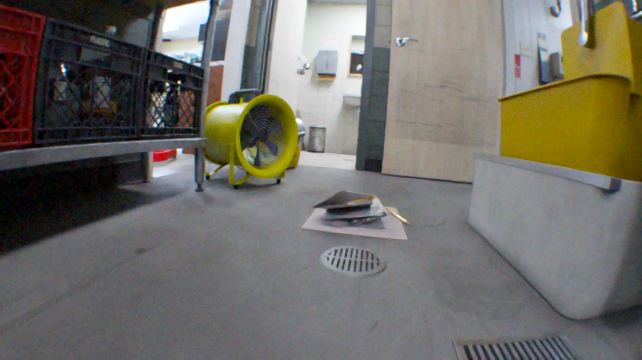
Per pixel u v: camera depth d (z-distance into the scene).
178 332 0.276
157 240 0.530
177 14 4.398
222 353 0.260
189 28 5.256
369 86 2.025
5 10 0.173
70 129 0.412
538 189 0.458
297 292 0.421
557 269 0.357
